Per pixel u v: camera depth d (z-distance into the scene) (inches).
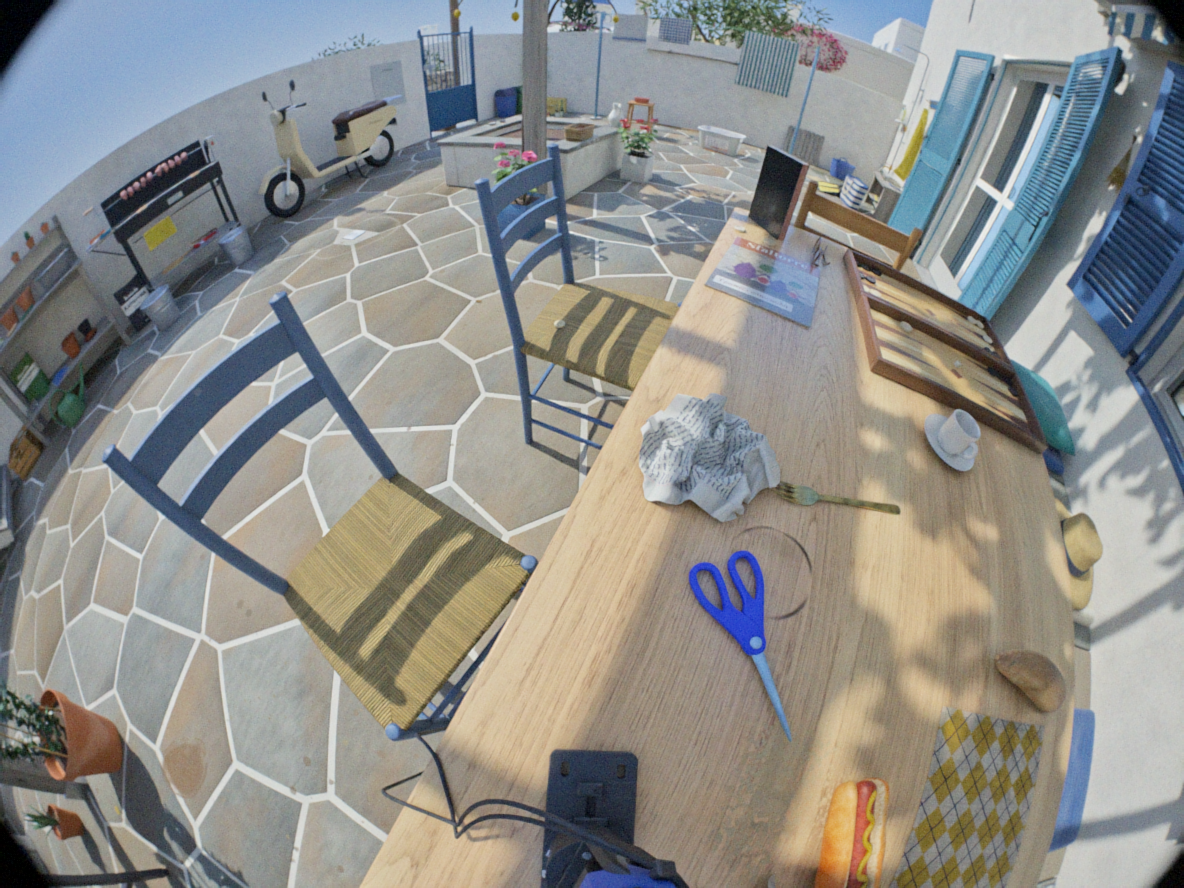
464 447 53.15
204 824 18.36
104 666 24.48
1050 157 35.50
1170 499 14.33
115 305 63.99
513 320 36.67
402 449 52.30
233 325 68.48
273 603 37.81
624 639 13.68
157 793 17.66
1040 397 34.75
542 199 85.28
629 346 40.23
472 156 101.09
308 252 87.58
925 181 94.79
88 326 53.56
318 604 23.28
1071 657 11.53
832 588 15.01
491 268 79.94
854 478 18.37
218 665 31.65
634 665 13.14
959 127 70.31
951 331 28.41
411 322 68.36
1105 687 15.69
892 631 13.79
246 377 17.51
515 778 10.51
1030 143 45.92
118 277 61.39
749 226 35.25
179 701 26.95
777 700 12.04
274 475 48.01
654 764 11.06
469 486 49.78
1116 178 17.88
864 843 7.47
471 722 11.51
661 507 16.93
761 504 17.26
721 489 16.35
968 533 16.65
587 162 104.12
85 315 53.46
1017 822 6.85
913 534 16.58
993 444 20.79
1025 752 9.11
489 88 178.96
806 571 15.45
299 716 30.83
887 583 15.10
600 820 9.25
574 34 164.05
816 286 28.98
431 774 10.21
